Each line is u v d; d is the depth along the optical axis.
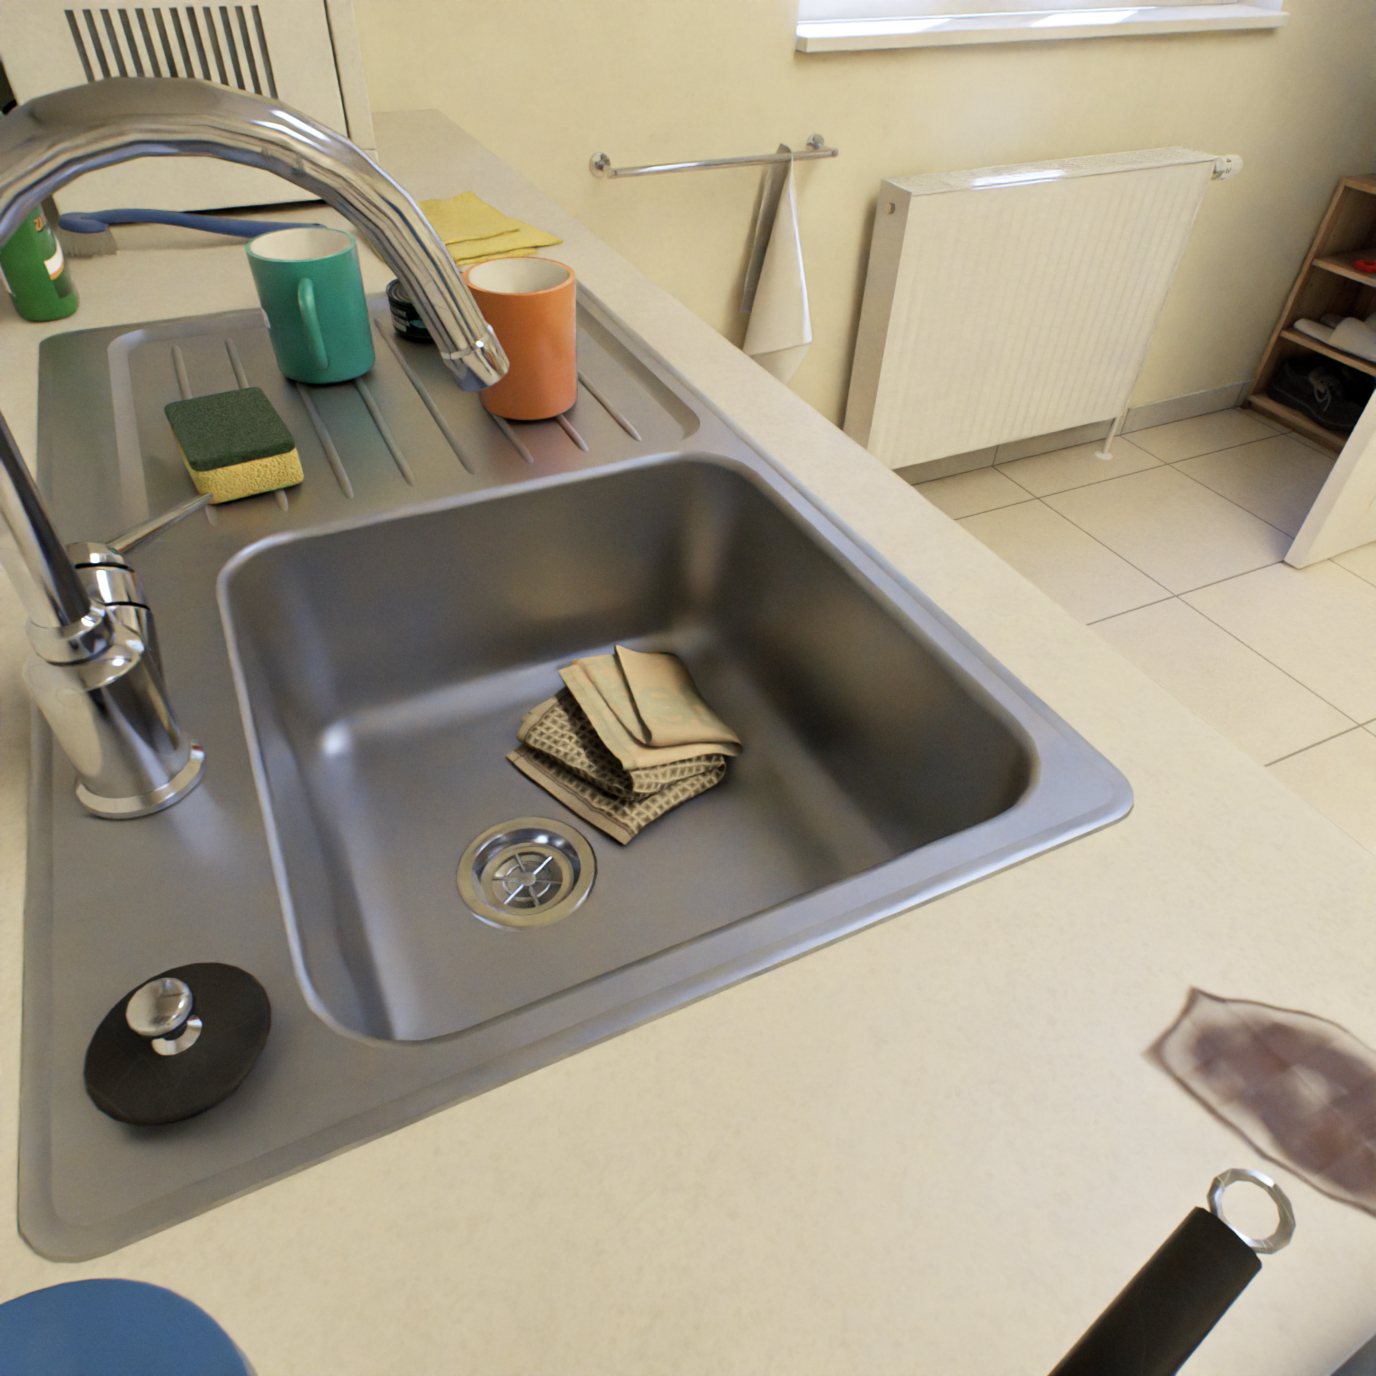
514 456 0.690
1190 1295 0.182
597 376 0.794
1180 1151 0.330
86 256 0.951
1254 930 0.399
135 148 0.294
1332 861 0.427
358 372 0.766
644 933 0.574
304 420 0.721
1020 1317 0.292
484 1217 0.308
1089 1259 0.304
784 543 0.646
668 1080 0.343
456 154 1.283
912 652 0.545
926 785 0.562
